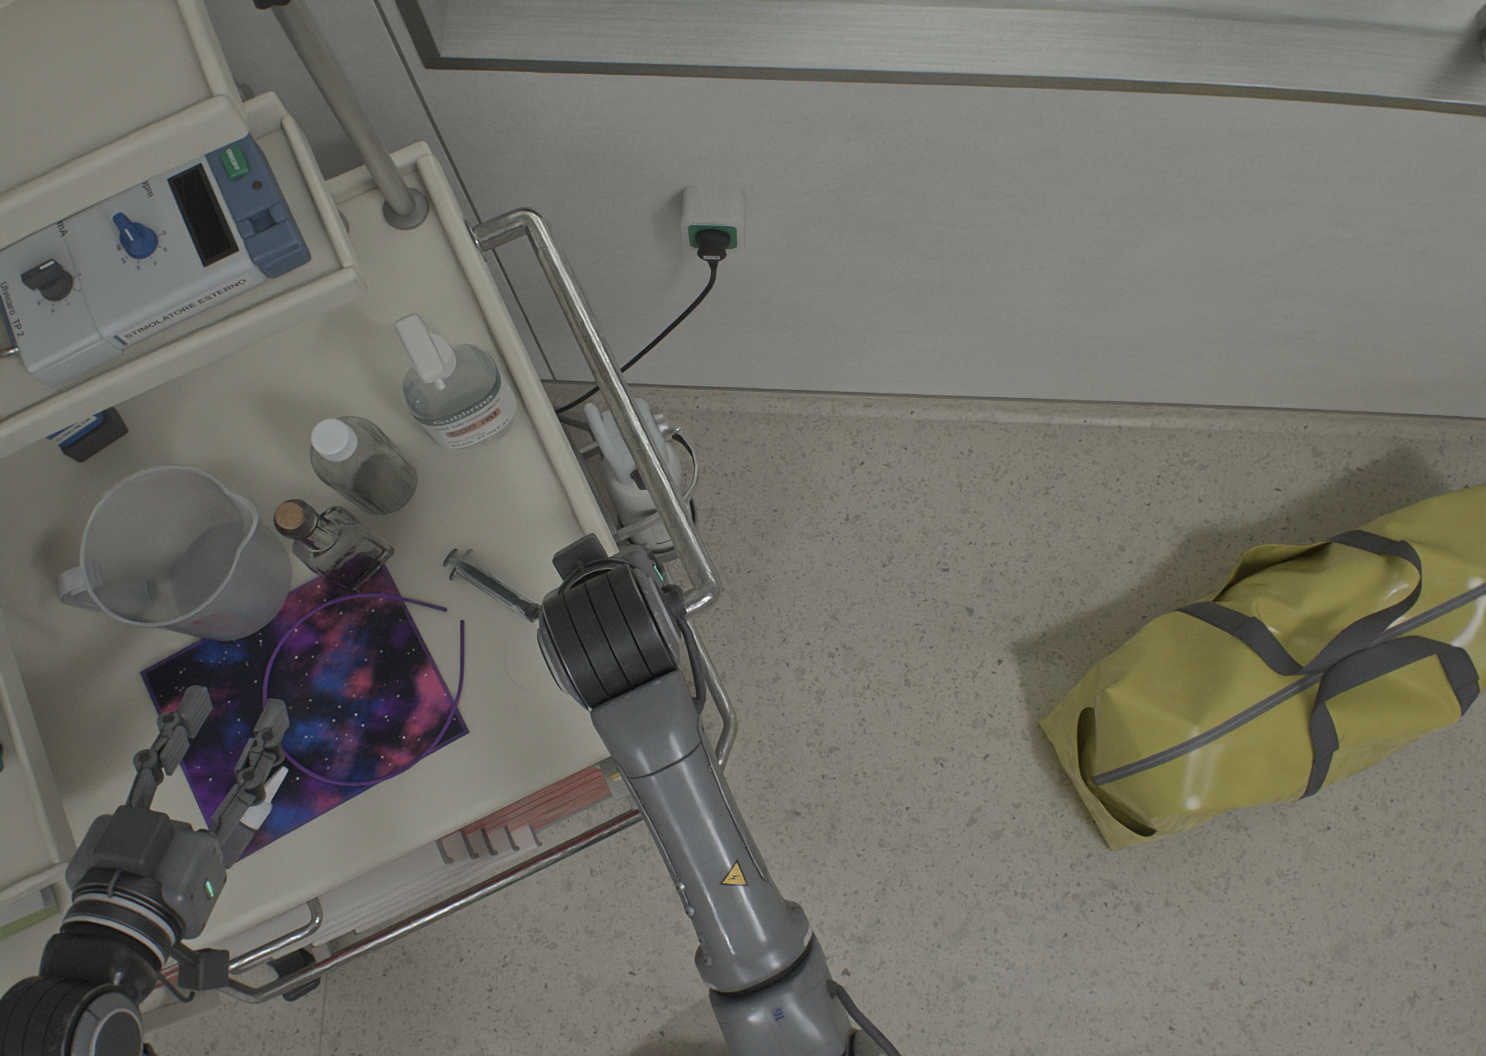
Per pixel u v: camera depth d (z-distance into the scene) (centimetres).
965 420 208.0
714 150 130.7
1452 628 167.7
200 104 65.4
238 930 95.9
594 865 191.5
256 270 85.6
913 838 191.6
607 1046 185.1
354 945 170.8
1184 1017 184.6
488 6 117.1
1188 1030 184.2
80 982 63.2
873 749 195.0
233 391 105.7
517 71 117.6
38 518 103.3
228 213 85.3
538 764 97.6
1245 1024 184.2
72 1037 60.2
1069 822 191.9
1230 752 161.3
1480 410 197.4
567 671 64.3
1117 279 157.2
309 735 98.1
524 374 103.8
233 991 169.2
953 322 173.1
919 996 186.1
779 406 208.8
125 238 82.0
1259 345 176.3
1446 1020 183.4
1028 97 118.5
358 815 96.9
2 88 67.4
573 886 190.8
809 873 190.6
